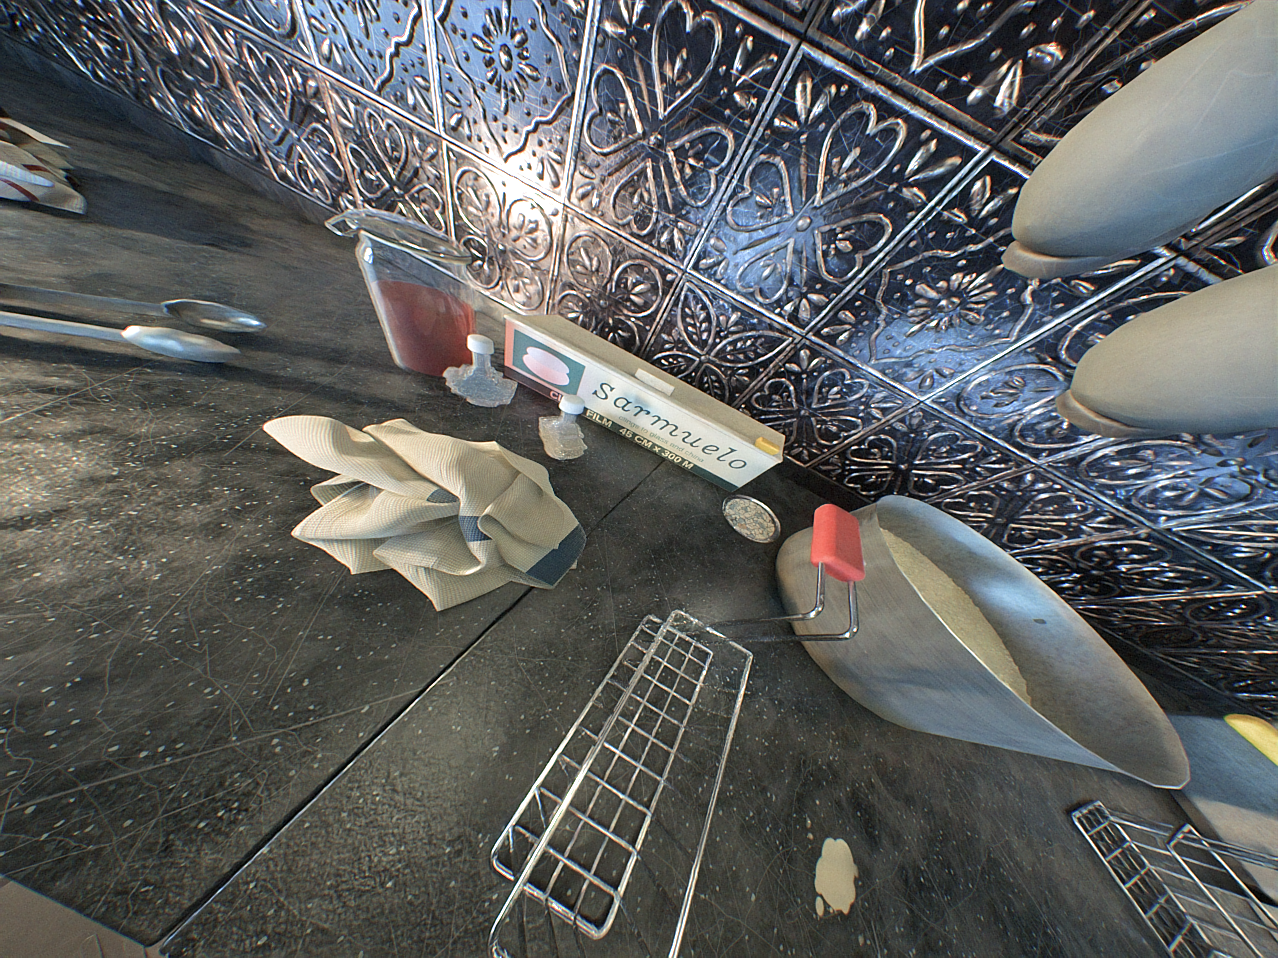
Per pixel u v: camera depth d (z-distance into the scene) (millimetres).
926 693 214
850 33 228
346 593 185
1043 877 228
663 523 342
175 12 390
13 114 414
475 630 197
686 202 333
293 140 455
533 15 280
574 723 181
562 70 296
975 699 192
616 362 387
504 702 178
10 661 125
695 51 260
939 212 273
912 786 238
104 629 140
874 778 231
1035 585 333
